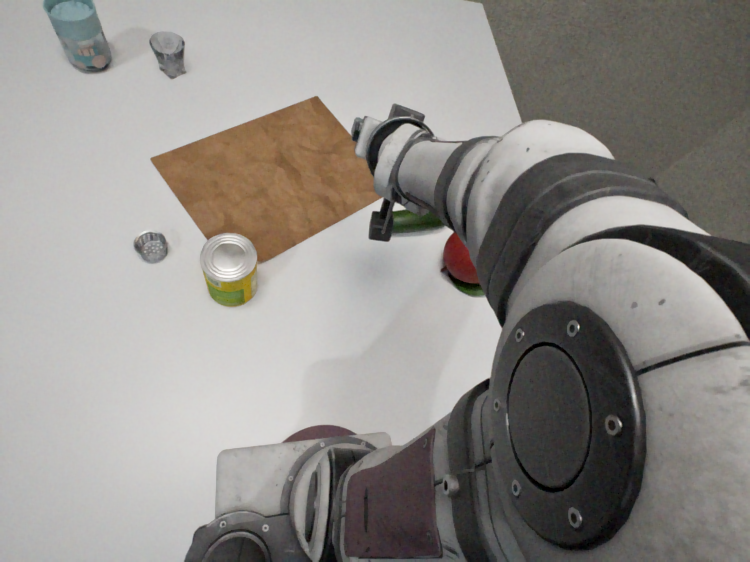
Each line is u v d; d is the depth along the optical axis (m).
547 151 0.129
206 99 0.826
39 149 0.702
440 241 0.813
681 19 1.421
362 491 0.227
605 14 1.369
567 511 0.066
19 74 0.753
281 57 0.922
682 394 0.054
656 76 1.642
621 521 0.057
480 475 0.115
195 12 0.918
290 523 0.398
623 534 0.058
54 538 0.501
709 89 1.744
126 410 0.573
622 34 1.447
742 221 1.909
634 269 0.066
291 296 0.696
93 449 0.546
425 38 1.067
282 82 0.891
